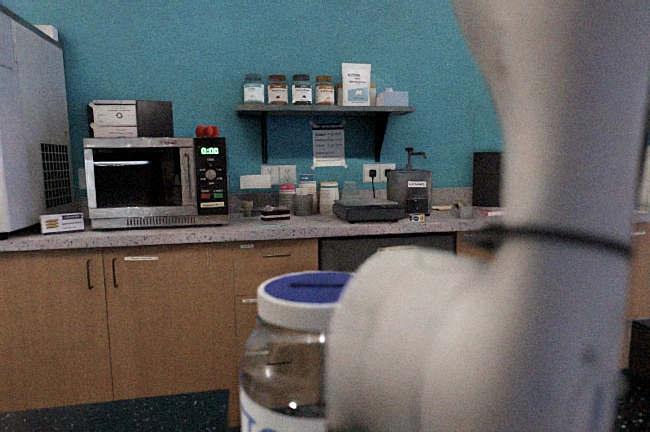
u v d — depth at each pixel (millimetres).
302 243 1795
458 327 157
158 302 1719
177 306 1734
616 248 155
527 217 148
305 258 1805
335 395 202
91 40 2130
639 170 247
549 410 143
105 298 1682
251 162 2334
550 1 156
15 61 1649
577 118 151
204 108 2260
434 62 2450
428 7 2408
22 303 1630
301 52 2314
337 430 204
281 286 439
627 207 164
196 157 1756
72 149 2171
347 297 204
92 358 1699
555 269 146
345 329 196
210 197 1784
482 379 144
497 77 171
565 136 151
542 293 144
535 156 151
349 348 191
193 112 2252
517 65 160
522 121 157
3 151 1531
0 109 1522
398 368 168
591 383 152
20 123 1658
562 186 149
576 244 147
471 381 146
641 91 166
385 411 176
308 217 2093
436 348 159
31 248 1592
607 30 154
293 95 2164
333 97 2216
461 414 147
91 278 1664
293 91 2161
